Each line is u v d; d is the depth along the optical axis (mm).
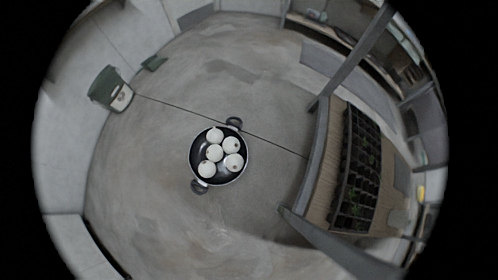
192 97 681
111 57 449
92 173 567
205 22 1054
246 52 789
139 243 454
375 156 311
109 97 484
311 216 326
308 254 438
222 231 497
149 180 560
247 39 854
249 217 513
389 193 304
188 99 678
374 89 730
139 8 325
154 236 477
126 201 524
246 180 557
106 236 429
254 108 648
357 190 292
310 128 614
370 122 349
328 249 137
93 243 288
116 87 501
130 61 665
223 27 960
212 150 506
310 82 703
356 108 360
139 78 789
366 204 280
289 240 472
